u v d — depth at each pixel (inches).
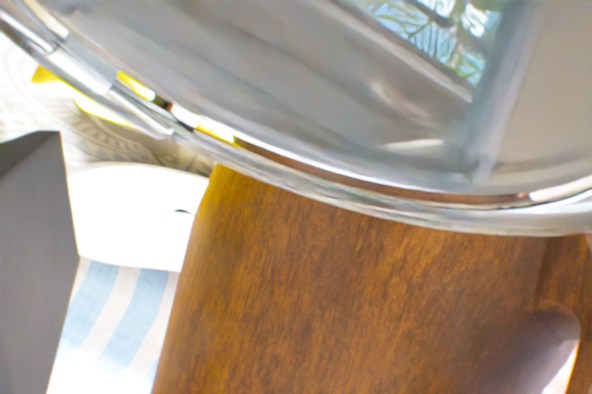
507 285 12.43
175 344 13.22
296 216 12.59
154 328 26.86
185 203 23.49
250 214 12.96
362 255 12.30
